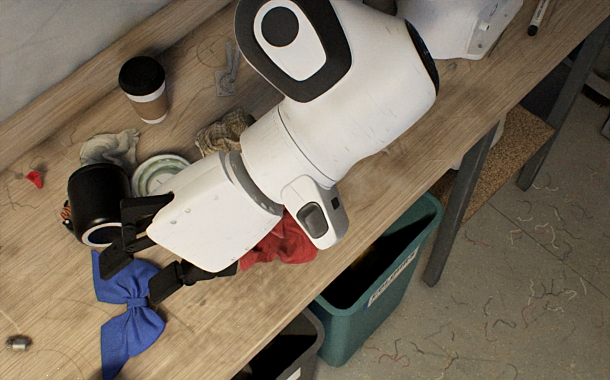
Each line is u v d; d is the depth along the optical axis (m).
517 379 1.823
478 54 1.205
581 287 1.933
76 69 1.129
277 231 1.059
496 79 1.194
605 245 1.988
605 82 2.162
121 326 1.003
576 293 1.925
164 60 1.219
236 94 1.186
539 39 1.231
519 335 1.875
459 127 1.152
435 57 1.211
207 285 1.035
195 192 0.669
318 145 0.639
